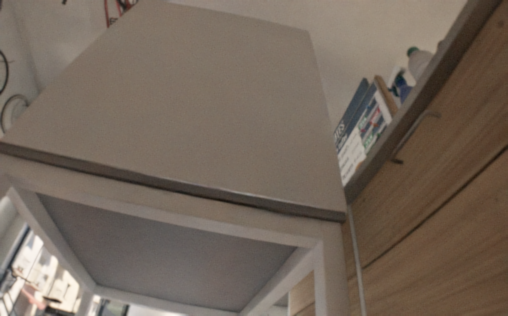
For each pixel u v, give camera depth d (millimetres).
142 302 1223
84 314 1132
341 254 546
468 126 412
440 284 405
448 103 468
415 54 580
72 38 3279
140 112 701
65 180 551
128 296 1228
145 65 848
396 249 549
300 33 1235
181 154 631
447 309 376
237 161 645
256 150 679
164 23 1076
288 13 2827
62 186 540
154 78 808
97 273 1100
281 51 1066
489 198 349
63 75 756
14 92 3423
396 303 502
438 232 441
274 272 840
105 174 568
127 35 966
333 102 3595
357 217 749
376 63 3106
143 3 1200
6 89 3251
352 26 2836
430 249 451
